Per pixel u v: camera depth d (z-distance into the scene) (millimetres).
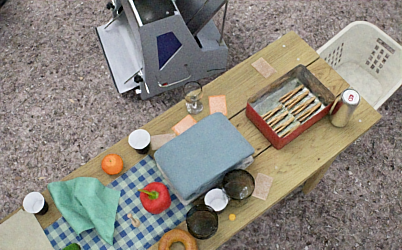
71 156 2087
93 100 2223
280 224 1909
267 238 1883
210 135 1162
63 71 2310
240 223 1161
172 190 1205
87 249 1138
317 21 2405
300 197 1961
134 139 1250
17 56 2370
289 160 1236
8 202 1990
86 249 1138
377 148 2052
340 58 2290
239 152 1143
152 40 1822
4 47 2404
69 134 2141
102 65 2317
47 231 1162
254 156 1248
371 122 1280
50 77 2296
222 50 2090
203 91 1345
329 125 1280
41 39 2416
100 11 2489
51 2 2541
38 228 1166
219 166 1122
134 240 1145
